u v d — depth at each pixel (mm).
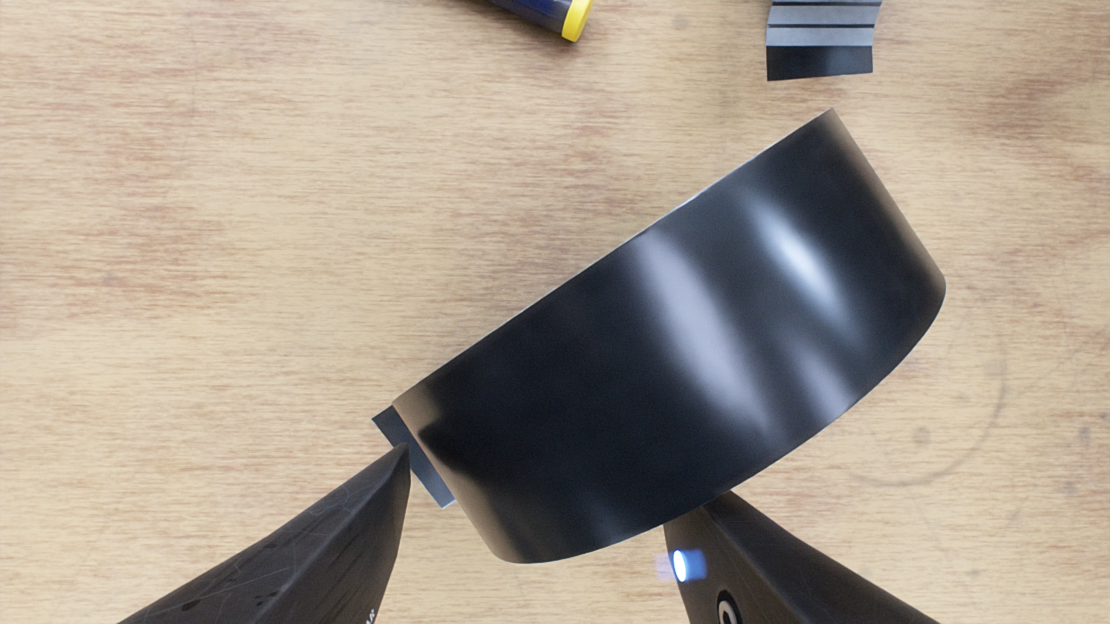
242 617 68
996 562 200
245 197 191
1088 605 201
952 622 199
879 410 199
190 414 188
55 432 186
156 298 189
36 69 189
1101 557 202
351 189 193
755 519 92
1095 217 205
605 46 198
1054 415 202
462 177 194
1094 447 203
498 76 196
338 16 194
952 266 202
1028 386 202
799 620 70
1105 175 205
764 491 197
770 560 81
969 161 203
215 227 190
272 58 192
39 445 186
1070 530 201
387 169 193
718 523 91
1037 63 205
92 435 187
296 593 76
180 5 191
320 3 194
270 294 191
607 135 197
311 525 89
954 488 200
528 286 195
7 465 185
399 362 192
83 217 188
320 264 192
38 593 185
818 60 201
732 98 200
